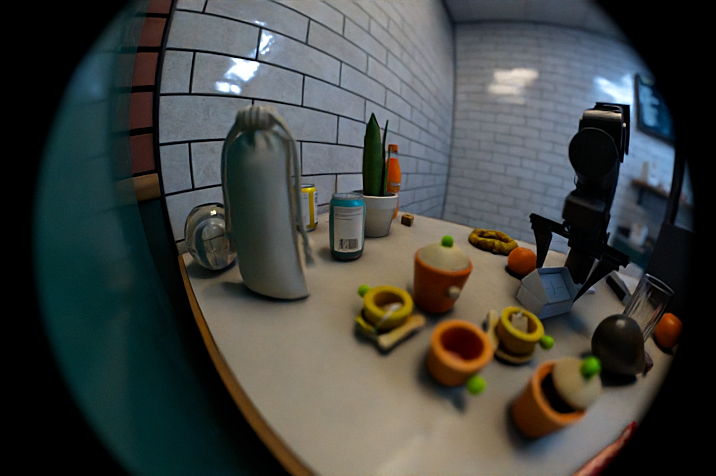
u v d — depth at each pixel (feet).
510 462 0.203
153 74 0.546
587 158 0.403
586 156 0.406
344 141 2.121
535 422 0.230
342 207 1.017
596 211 0.370
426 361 0.538
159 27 0.395
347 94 1.920
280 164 0.590
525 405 0.278
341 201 1.021
